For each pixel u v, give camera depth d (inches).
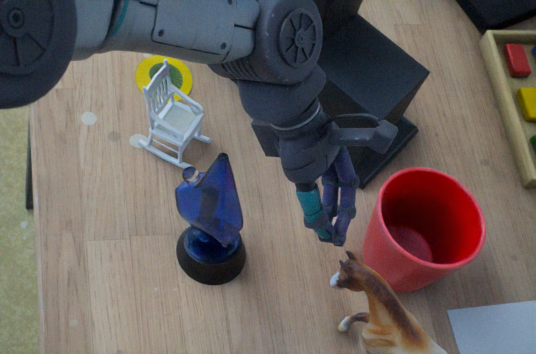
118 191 38.94
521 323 39.99
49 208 37.94
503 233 41.98
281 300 38.20
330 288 38.92
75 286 36.65
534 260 41.66
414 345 33.10
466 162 43.38
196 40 22.85
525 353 39.37
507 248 41.66
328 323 38.16
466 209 38.22
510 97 44.43
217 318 37.26
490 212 42.36
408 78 38.98
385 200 38.49
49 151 39.14
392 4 46.96
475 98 45.26
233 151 41.02
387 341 33.44
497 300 40.32
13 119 80.14
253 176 40.64
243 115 42.01
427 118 44.10
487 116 44.90
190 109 39.57
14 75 18.23
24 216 76.23
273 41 24.27
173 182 39.68
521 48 46.44
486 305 40.10
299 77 25.24
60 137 39.55
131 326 36.37
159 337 36.40
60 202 38.17
